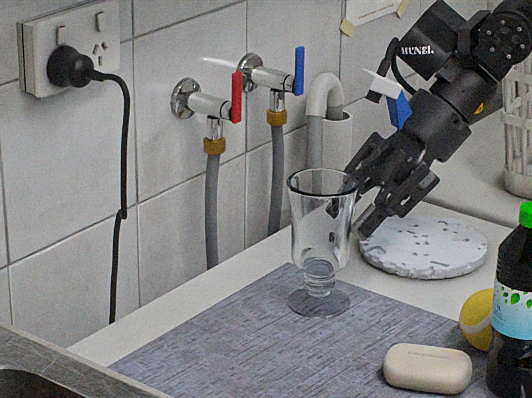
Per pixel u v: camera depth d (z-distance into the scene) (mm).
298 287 1597
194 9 1637
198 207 1747
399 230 1705
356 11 1910
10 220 1485
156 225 1689
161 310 1546
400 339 1493
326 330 1509
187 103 1650
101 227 1608
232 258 1664
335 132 1859
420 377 1383
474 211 1805
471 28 1498
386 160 1545
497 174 1904
